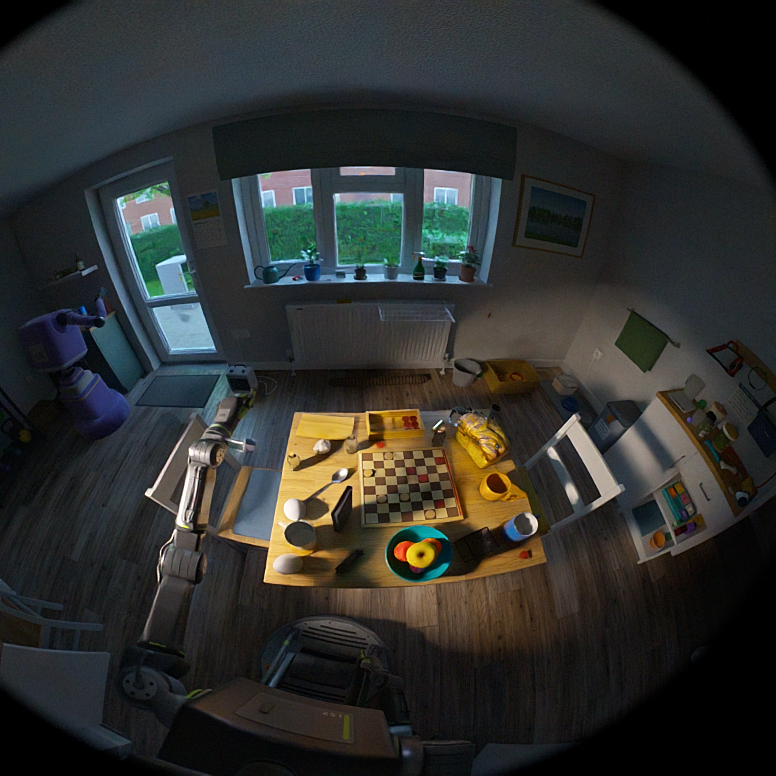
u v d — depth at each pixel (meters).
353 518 0.732
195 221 1.632
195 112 0.935
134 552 1.120
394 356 2.234
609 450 1.273
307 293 2.027
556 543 1.040
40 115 0.315
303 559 0.629
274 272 1.924
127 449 1.776
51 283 1.698
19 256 1.600
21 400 1.800
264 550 1.071
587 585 0.759
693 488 0.547
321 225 1.801
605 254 1.519
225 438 0.612
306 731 0.104
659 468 0.823
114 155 1.193
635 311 1.327
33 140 0.451
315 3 0.201
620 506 1.074
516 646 0.614
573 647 0.481
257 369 2.548
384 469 0.859
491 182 1.458
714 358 0.621
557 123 0.820
